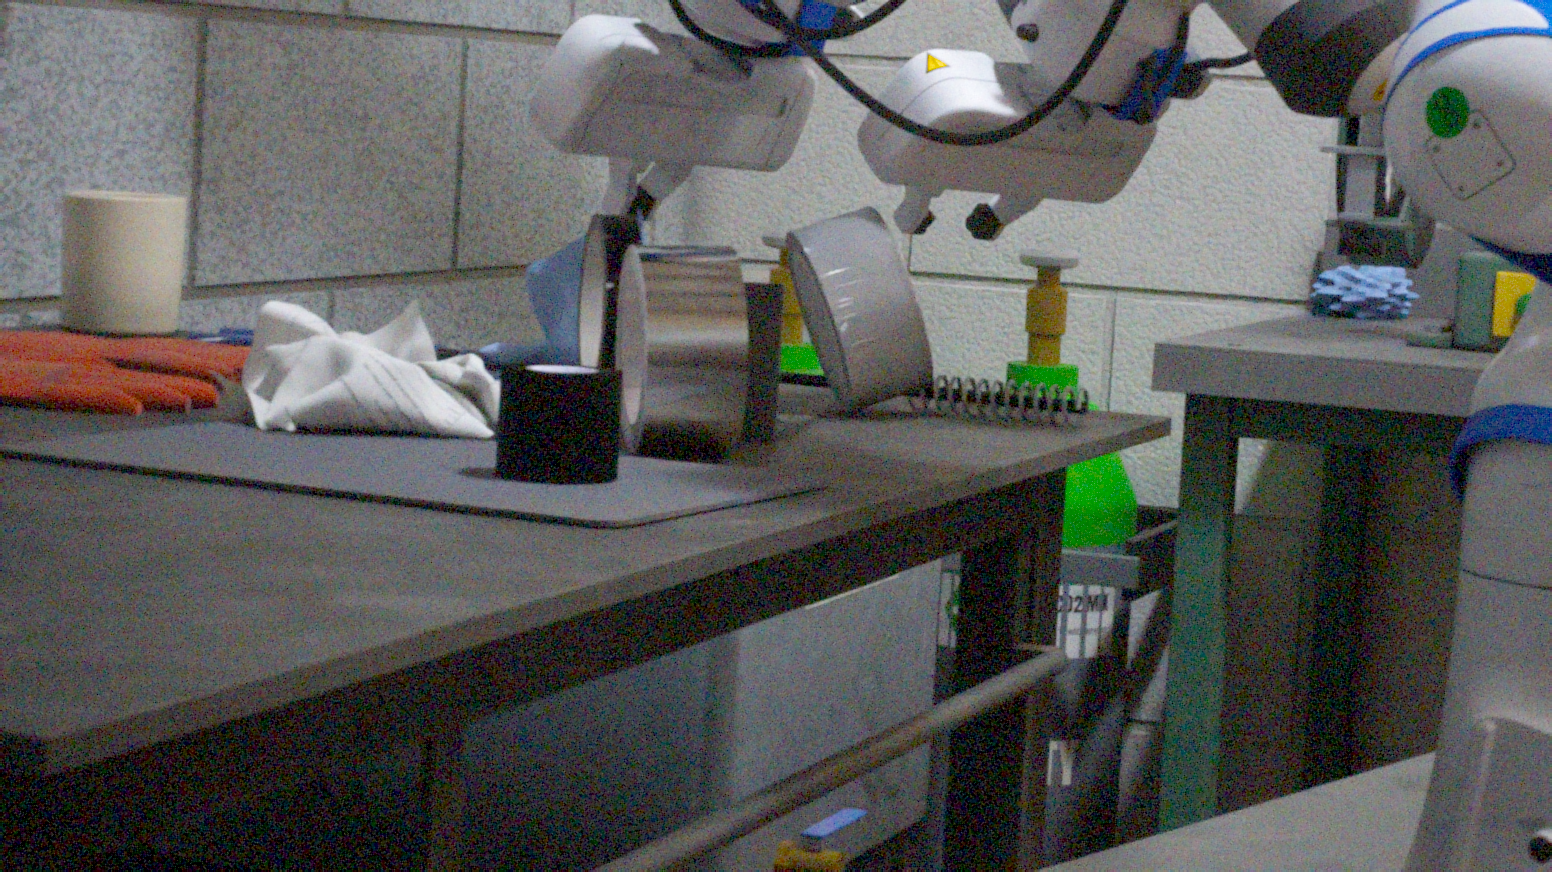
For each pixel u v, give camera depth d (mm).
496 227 3079
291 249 2720
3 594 1109
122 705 931
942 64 1885
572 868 2275
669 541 1336
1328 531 3258
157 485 1416
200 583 1157
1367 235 2761
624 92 1904
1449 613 3280
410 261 2921
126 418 1670
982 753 1964
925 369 1891
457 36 2980
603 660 1354
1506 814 1335
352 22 2794
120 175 2468
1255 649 3345
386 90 2853
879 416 1912
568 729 2270
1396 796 1588
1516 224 1284
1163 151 3350
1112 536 3208
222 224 2613
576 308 1961
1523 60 1265
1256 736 3352
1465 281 2777
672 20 3432
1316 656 3268
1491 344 2773
